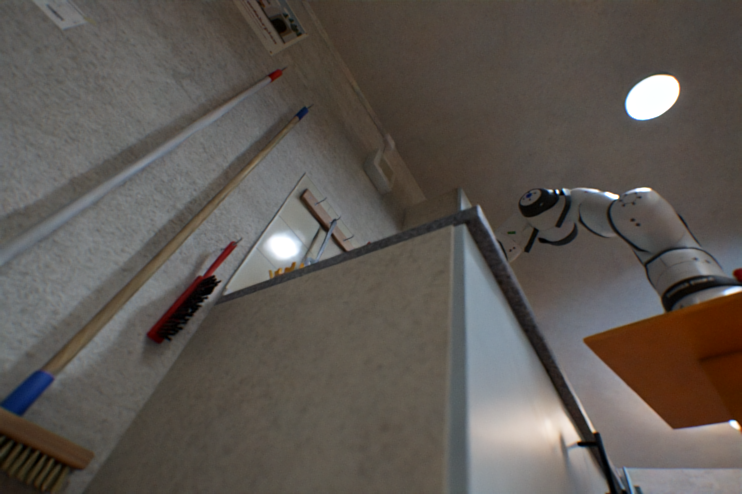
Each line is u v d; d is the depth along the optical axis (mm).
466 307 377
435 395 316
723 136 1734
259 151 1016
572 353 2958
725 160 1800
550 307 2680
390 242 561
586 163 1948
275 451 366
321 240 1173
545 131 1886
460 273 422
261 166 1050
